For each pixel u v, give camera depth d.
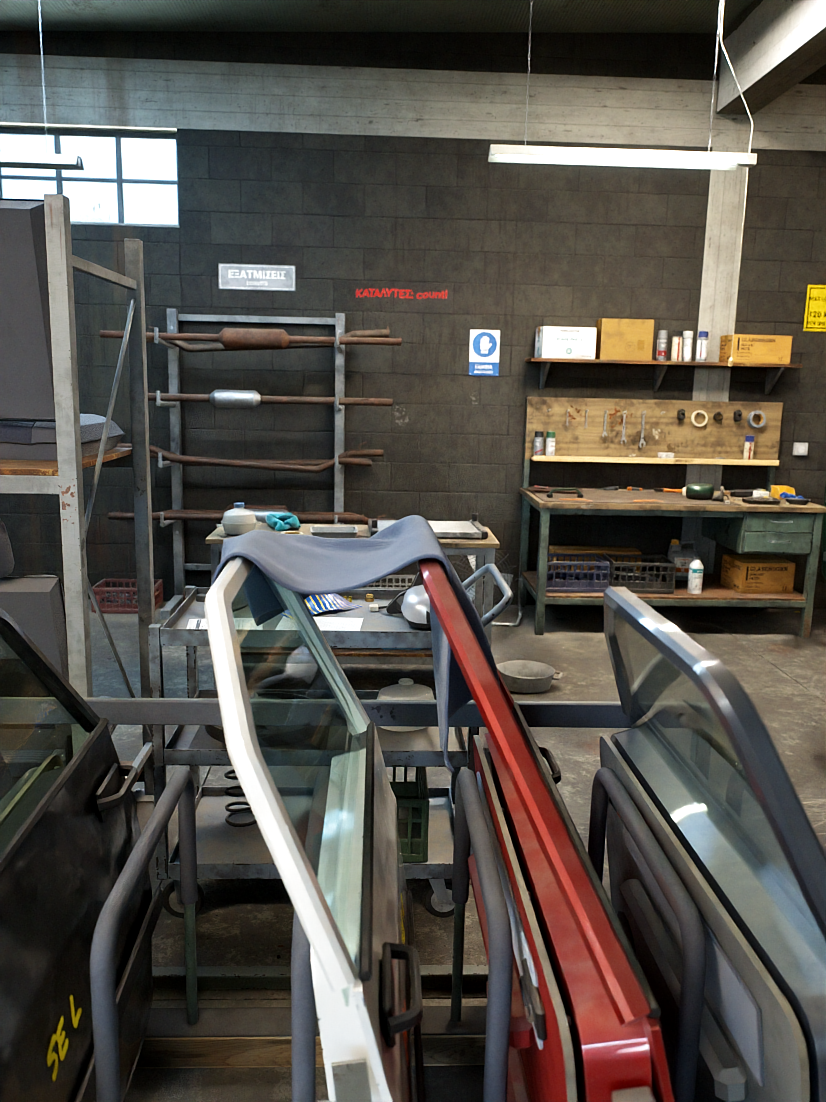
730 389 6.261
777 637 5.807
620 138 5.918
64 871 1.636
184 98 5.767
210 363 6.088
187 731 2.705
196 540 6.314
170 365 6.009
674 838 1.658
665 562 5.958
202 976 2.336
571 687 4.758
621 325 5.925
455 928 2.078
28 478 2.449
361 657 4.470
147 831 1.665
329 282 6.019
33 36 5.666
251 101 5.786
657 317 6.147
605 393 6.232
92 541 6.286
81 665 2.547
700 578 5.804
